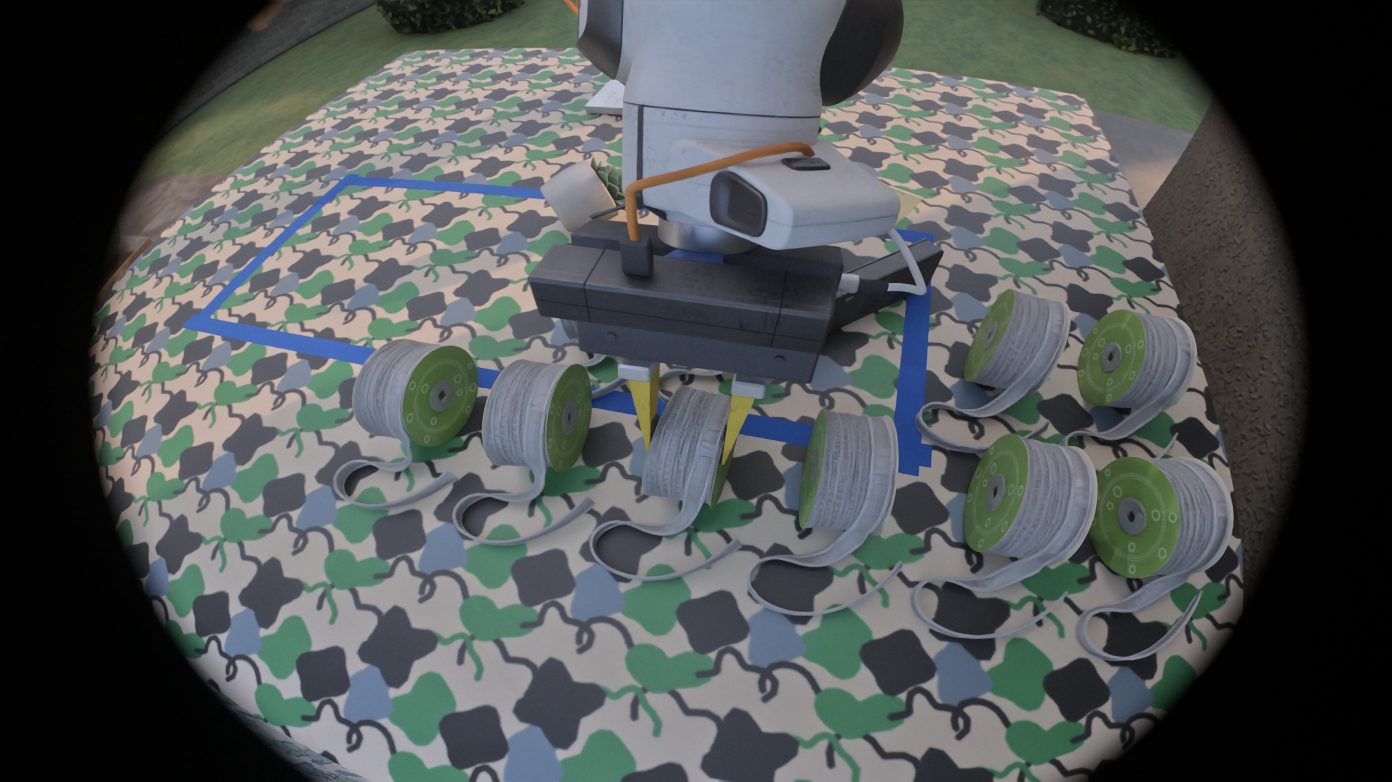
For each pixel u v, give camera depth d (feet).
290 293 1.983
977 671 1.105
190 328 1.896
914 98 2.780
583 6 0.753
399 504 1.391
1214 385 2.325
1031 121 2.620
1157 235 3.069
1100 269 1.892
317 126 2.952
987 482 1.276
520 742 1.052
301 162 2.669
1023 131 2.549
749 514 1.368
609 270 0.709
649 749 1.042
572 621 1.217
